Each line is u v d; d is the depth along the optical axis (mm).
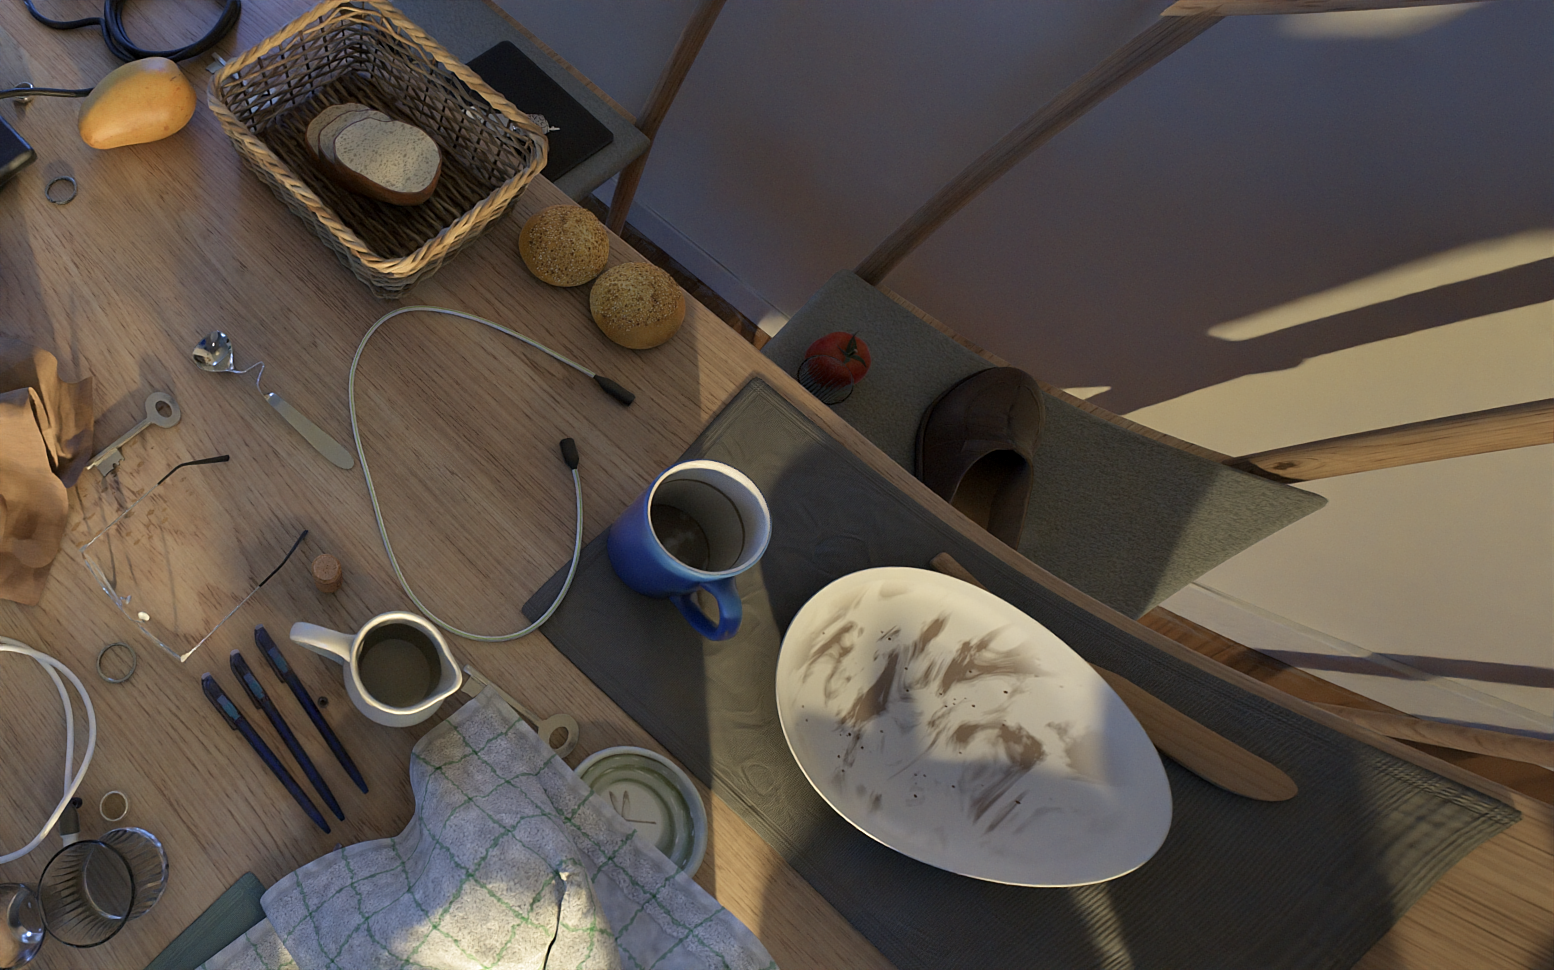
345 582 615
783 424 633
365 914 485
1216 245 972
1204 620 1274
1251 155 922
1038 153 991
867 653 568
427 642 574
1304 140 906
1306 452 885
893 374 950
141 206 738
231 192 737
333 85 764
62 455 651
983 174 856
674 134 1351
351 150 676
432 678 577
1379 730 1148
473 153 711
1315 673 1261
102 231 731
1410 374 994
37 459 599
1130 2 895
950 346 957
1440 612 1152
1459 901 536
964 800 535
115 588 624
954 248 1115
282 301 698
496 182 724
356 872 522
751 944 431
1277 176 925
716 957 429
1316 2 732
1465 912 535
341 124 705
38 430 584
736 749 558
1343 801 545
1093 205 994
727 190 1343
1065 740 543
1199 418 1091
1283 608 1223
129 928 547
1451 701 1217
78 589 625
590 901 444
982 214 1064
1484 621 1143
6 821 573
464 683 586
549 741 570
